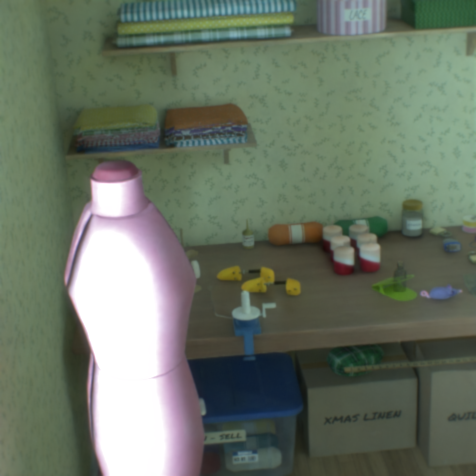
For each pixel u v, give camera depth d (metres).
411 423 3.502
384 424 3.493
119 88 3.291
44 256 2.720
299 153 3.436
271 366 3.547
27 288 2.403
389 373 3.465
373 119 3.406
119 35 3.021
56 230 3.006
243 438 3.326
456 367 3.290
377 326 2.882
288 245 3.485
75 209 3.456
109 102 3.308
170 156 3.403
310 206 3.522
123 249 1.685
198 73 3.291
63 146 3.345
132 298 1.709
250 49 3.272
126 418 1.834
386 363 3.532
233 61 3.284
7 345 2.096
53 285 2.851
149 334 1.764
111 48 3.029
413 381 3.430
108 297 1.714
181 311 1.788
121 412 1.836
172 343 1.813
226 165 3.433
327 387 3.408
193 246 3.522
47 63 3.098
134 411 1.829
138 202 1.776
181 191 3.459
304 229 3.456
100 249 1.713
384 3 3.056
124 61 3.255
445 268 3.229
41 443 2.431
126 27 2.989
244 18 3.011
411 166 3.489
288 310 2.998
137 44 3.013
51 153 3.028
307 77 3.326
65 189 3.308
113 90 3.292
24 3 2.714
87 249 1.749
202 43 3.029
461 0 3.029
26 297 2.379
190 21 3.005
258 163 3.439
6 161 2.253
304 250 3.434
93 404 1.915
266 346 2.963
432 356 3.368
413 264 3.273
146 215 1.762
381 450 3.540
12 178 2.313
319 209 3.529
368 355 3.444
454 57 3.338
